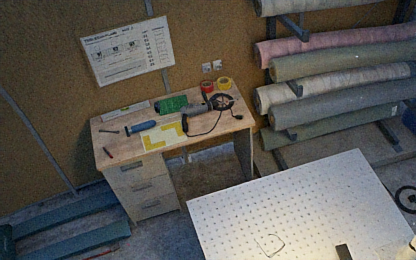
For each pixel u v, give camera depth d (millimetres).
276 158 3266
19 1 1825
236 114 2550
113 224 3036
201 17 2198
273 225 2167
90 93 2398
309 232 2144
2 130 2324
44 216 3083
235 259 2066
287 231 2148
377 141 3397
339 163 2376
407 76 2906
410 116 3491
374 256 2071
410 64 4194
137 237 3076
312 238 2126
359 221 2177
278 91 2683
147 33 2134
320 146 3366
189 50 2413
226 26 2333
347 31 2409
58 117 2449
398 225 2163
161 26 2127
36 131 2463
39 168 2787
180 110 2506
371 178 2321
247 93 2974
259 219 2186
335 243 2110
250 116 2540
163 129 2487
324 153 3328
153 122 2465
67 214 3087
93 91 2395
